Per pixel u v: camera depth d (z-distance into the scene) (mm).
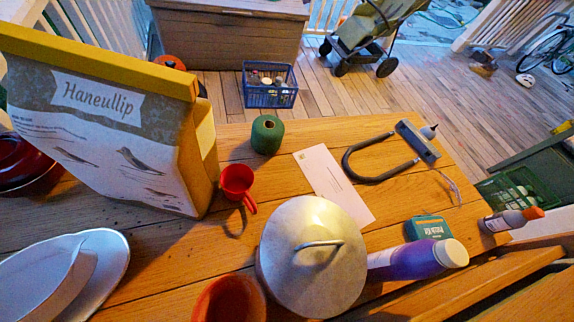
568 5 3244
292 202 313
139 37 1585
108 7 1107
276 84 1894
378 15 2179
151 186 292
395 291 457
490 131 2368
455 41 3391
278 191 486
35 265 301
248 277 303
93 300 304
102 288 314
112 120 225
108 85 216
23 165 328
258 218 442
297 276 257
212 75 1890
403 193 561
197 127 272
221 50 1770
